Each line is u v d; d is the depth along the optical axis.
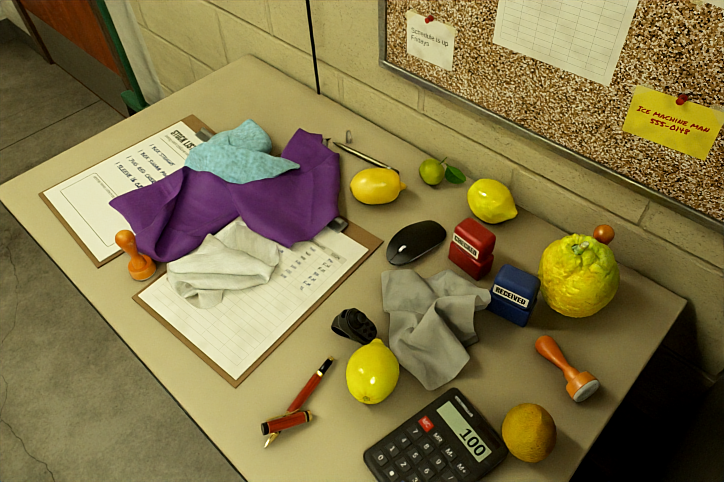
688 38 0.569
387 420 0.671
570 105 0.715
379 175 0.867
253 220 0.846
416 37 0.835
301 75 1.149
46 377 1.544
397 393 0.693
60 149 2.189
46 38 2.415
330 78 1.082
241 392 0.700
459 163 0.959
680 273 0.767
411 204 0.905
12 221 1.941
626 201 0.759
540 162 0.827
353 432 0.662
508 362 0.716
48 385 1.528
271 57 1.191
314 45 1.029
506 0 0.690
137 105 1.810
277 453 0.649
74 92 2.442
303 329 0.757
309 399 0.691
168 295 0.795
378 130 1.032
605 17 0.615
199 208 0.906
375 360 0.651
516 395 0.686
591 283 0.681
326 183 0.916
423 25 0.811
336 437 0.659
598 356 0.717
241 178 0.924
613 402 0.677
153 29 1.545
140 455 1.395
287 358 0.729
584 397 0.674
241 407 0.687
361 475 0.630
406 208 0.900
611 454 1.169
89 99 2.404
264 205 0.871
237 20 1.200
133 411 1.471
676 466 0.672
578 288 0.686
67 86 2.474
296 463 0.641
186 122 1.061
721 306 0.752
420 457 0.624
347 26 0.955
